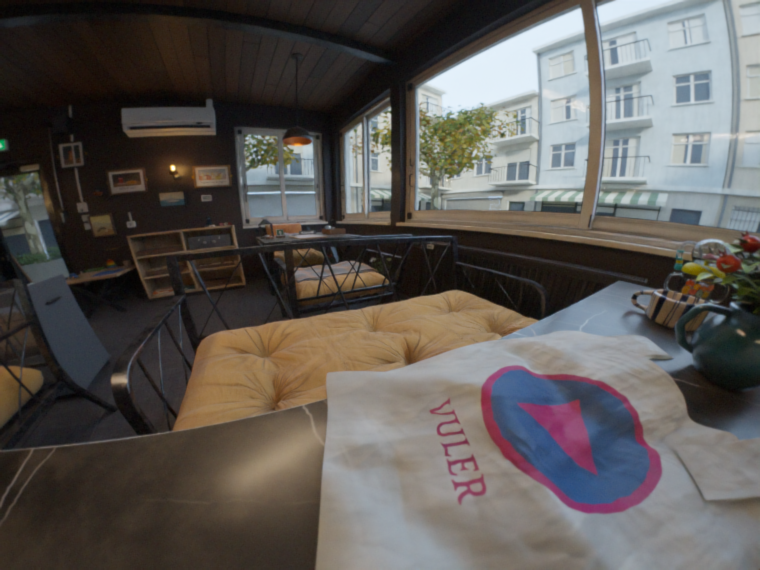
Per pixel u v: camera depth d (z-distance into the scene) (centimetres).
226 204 234.8
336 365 55.1
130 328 146.5
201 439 12.5
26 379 39.0
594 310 33.2
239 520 7.5
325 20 87.8
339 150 261.5
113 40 63.9
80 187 149.5
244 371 53.0
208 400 41.3
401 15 83.9
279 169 252.5
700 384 13.2
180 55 98.4
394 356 62.1
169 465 10.0
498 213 119.5
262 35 95.7
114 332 138.1
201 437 12.6
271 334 69.9
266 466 11.1
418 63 115.9
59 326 69.3
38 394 41.7
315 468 11.3
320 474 10.9
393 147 169.1
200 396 41.5
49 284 67.7
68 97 99.1
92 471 7.9
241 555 5.7
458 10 74.2
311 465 11.5
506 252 110.8
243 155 225.6
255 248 79.5
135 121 140.6
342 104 216.7
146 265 204.5
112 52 73.4
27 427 31.1
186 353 121.2
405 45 115.1
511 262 102.0
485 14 65.8
